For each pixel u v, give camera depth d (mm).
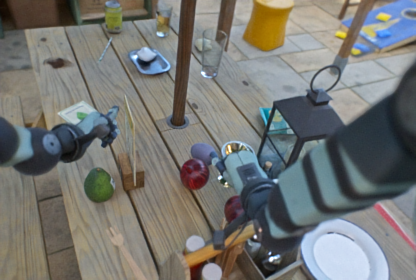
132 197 830
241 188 543
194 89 1193
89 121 598
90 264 696
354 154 274
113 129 659
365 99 2673
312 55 3104
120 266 701
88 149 924
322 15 3846
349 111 2528
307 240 784
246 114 1127
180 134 1015
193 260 531
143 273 696
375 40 3318
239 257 708
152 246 743
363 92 2747
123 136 978
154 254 733
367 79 2908
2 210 1091
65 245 1495
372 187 266
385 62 3187
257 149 1010
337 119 773
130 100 1103
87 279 673
